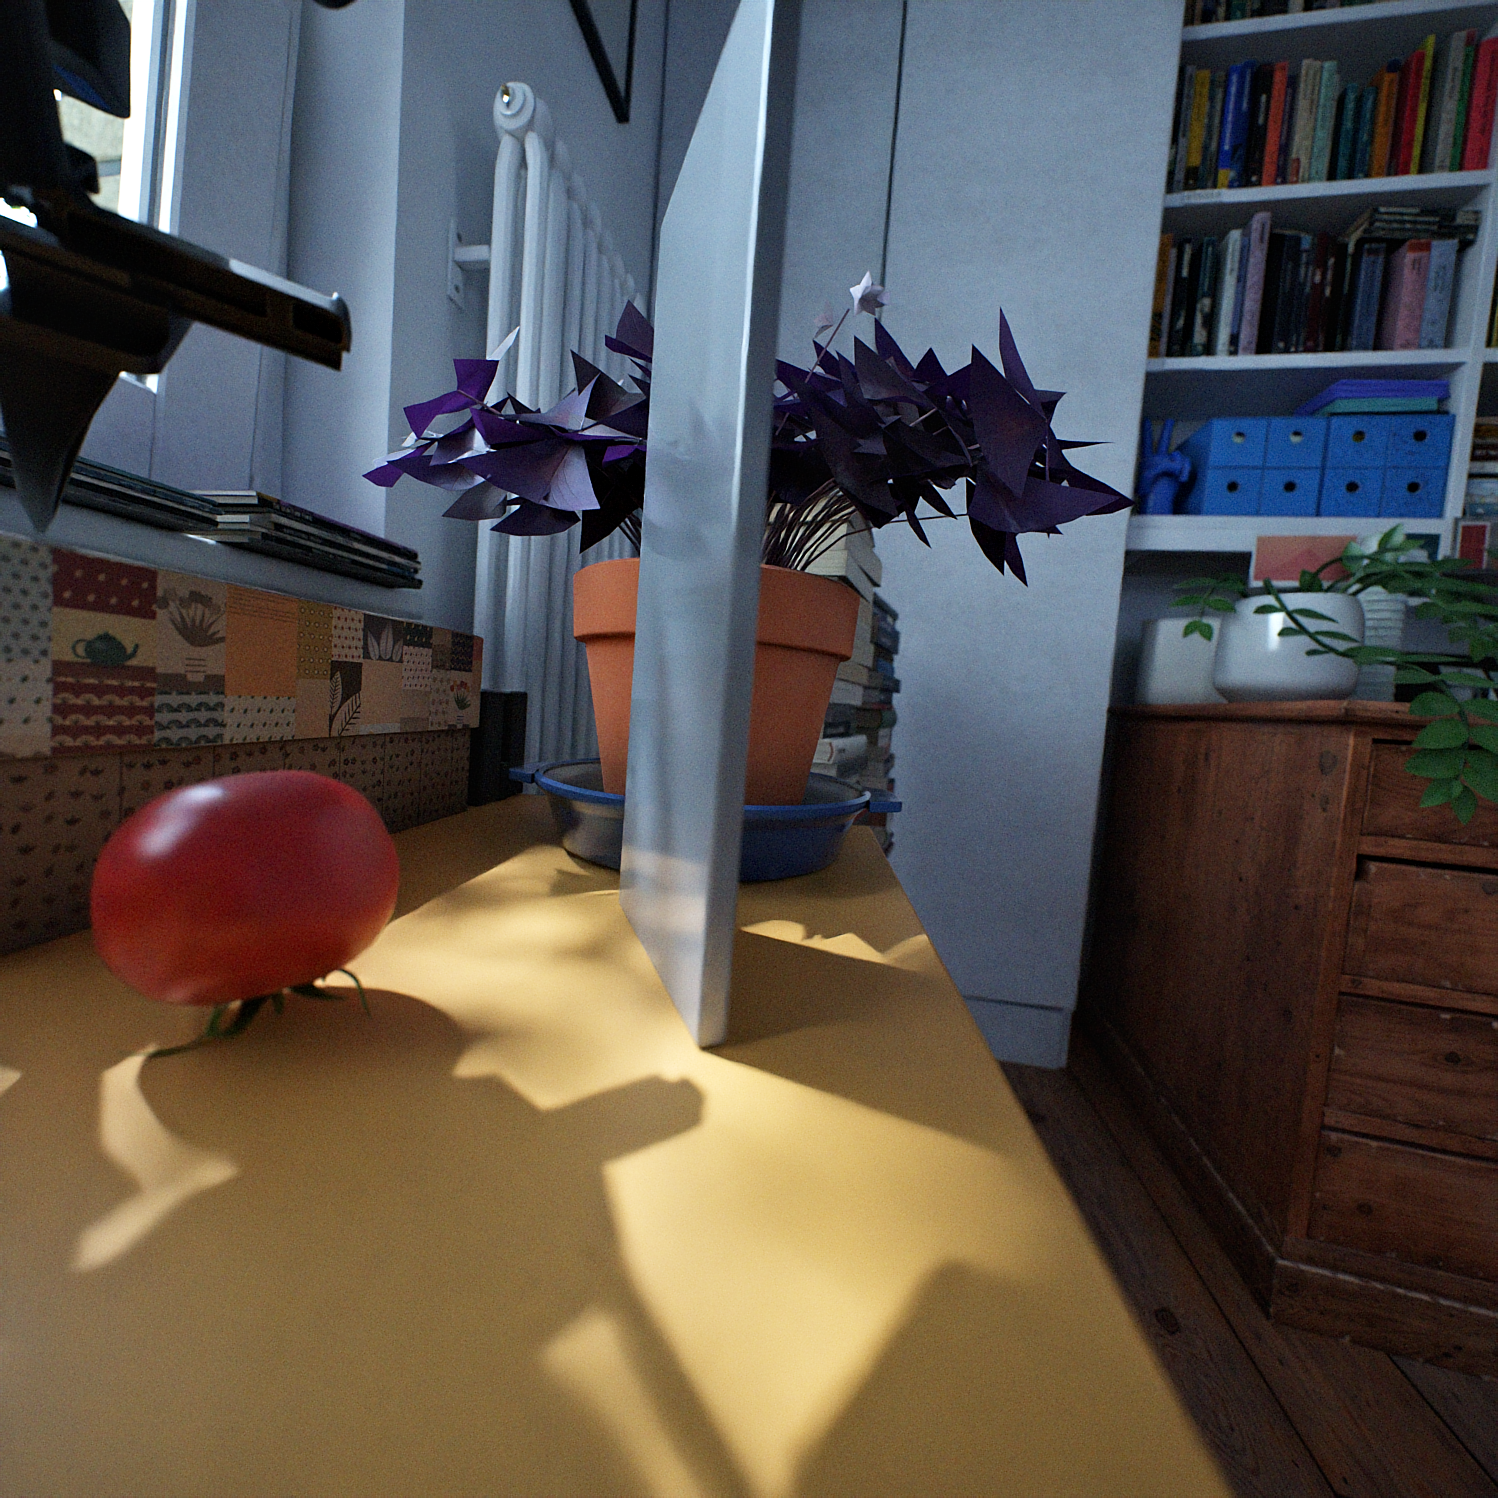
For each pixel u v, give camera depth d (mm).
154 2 494
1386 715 671
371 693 318
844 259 1221
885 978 208
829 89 1212
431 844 334
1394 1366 682
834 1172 119
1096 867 1462
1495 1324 671
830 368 360
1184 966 1012
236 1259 93
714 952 156
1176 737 1107
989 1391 82
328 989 174
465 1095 134
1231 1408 628
